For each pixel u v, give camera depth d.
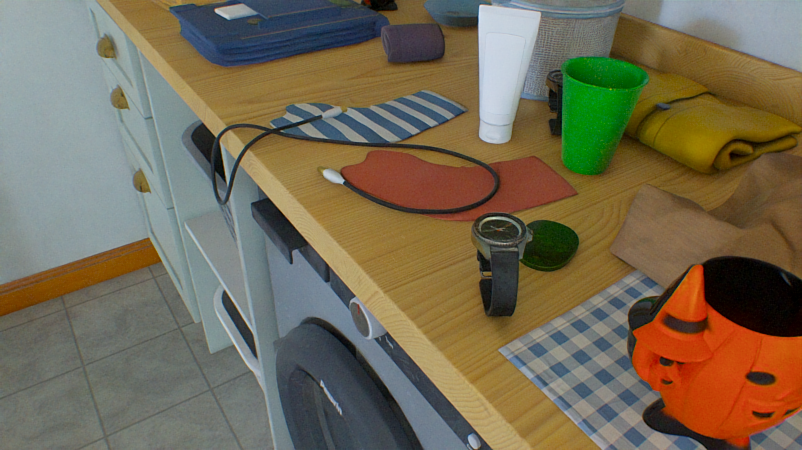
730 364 0.303
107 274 1.776
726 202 0.556
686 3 0.829
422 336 0.430
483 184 0.591
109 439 1.347
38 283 1.664
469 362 0.409
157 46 0.897
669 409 0.356
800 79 0.717
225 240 1.271
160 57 0.868
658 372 0.321
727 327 0.303
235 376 1.508
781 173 0.514
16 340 1.579
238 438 1.362
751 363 0.298
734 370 0.302
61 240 1.662
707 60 0.808
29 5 1.349
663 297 0.315
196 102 0.770
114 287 1.763
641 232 0.476
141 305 1.705
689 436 0.362
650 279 0.485
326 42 0.890
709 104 0.665
